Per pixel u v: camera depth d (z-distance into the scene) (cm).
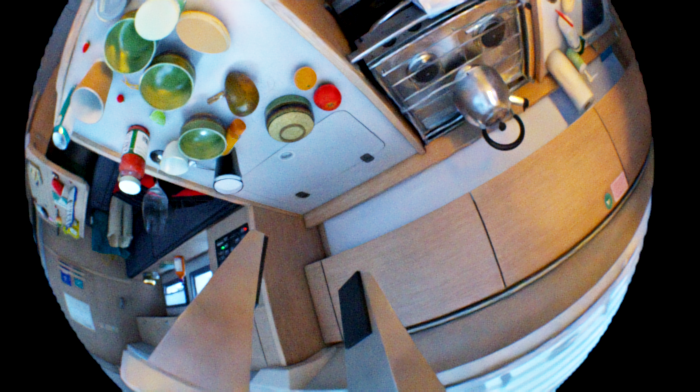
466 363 40.1
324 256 120.8
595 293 25.2
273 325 76.1
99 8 22.4
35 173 49.3
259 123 67.6
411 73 71.3
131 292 178.0
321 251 120.9
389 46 64.1
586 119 58.3
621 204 43.0
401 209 109.4
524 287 60.0
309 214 121.6
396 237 88.5
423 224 84.8
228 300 6.0
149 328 138.8
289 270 97.6
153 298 198.7
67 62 25.8
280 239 102.9
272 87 59.0
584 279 35.6
